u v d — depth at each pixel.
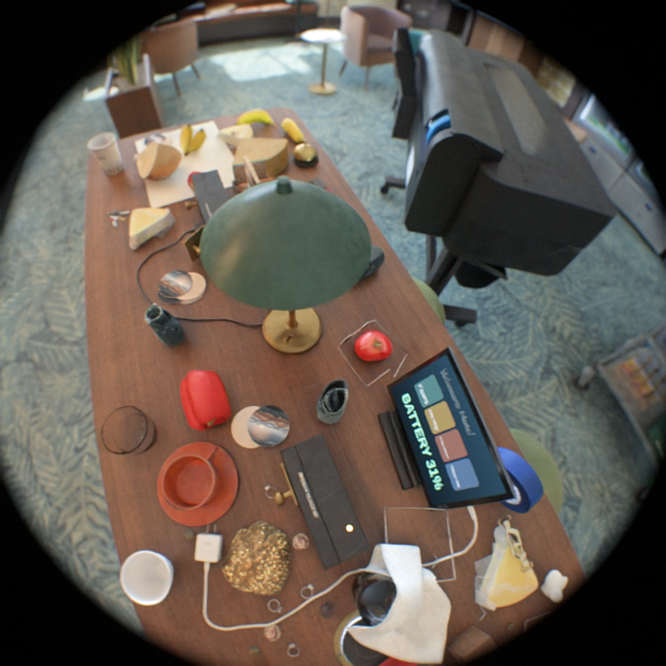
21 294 1.708
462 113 0.889
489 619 0.466
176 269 0.768
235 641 0.434
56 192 2.153
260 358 0.673
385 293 0.778
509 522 0.549
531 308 1.921
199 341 0.681
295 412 0.624
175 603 0.453
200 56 3.487
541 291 1.996
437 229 1.149
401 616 0.392
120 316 0.696
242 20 3.525
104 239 0.801
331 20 4.343
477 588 0.493
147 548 0.490
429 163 0.927
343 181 0.972
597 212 0.846
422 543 0.528
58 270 1.808
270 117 1.135
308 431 0.608
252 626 0.446
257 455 0.581
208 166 0.967
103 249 0.785
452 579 0.452
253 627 0.448
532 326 1.856
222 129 1.079
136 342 0.669
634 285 2.124
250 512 0.534
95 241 0.796
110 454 0.557
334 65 3.473
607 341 1.851
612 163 2.402
